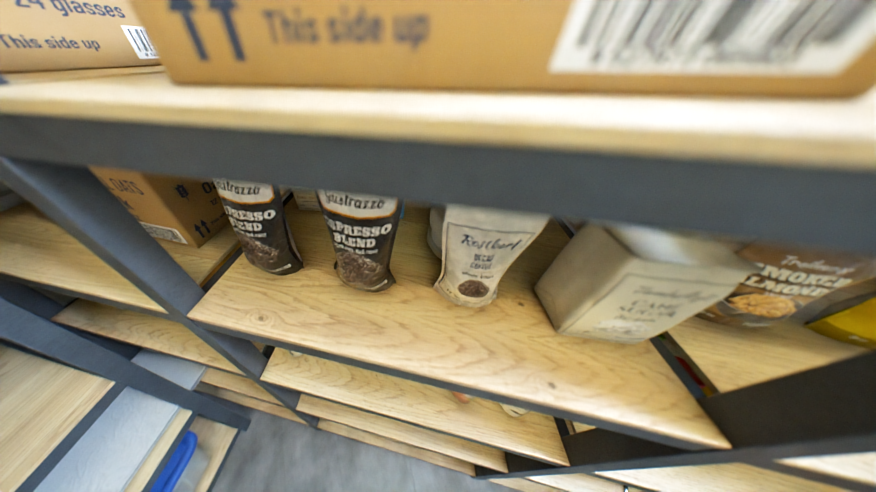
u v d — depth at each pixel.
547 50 0.111
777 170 0.076
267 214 0.310
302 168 0.118
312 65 0.135
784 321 0.318
